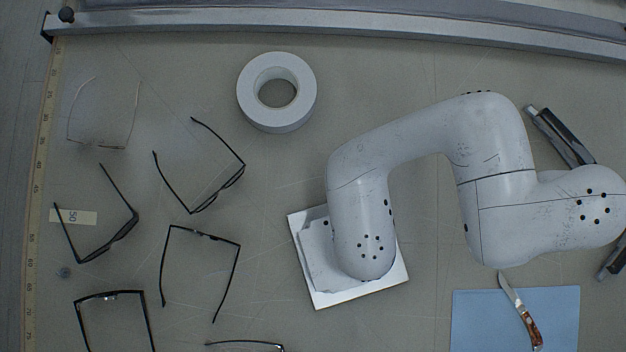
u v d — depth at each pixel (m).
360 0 0.888
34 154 0.846
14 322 1.624
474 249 0.412
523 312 0.800
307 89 0.827
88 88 0.873
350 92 0.881
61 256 0.812
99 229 0.824
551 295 0.816
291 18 0.870
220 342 0.765
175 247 0.822
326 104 0.876
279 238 0.829
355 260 0.543
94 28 0.868
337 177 0.560
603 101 0.893
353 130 0.868
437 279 0.821
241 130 0.863
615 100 0.895
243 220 0.834
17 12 1.874
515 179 0.390
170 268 0.815
